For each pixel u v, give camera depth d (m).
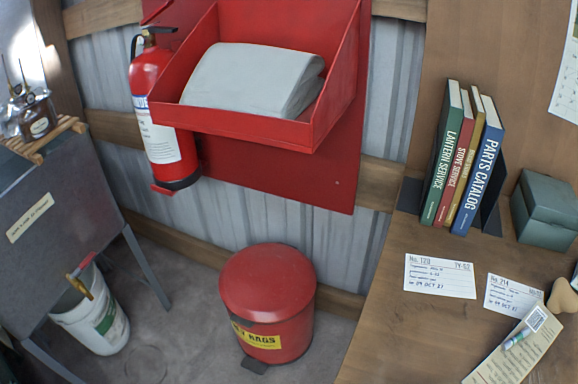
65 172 0.663
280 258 0.965
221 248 1.335
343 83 0.535
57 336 1.051
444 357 0.361
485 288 0.441
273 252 0.988
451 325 0.399
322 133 0.489
